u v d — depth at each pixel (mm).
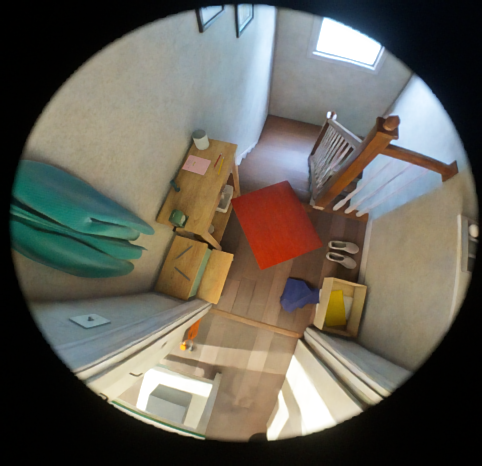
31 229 395
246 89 1988
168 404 1095
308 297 1622
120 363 434
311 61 2668
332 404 749
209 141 1214
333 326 1581
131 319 685
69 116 464
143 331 597
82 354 350
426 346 779
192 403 1241
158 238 1185
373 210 2789
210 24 881
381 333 1168
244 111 2190
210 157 1179
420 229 1123
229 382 1480
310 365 1151
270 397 1435
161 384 1274
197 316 1196
